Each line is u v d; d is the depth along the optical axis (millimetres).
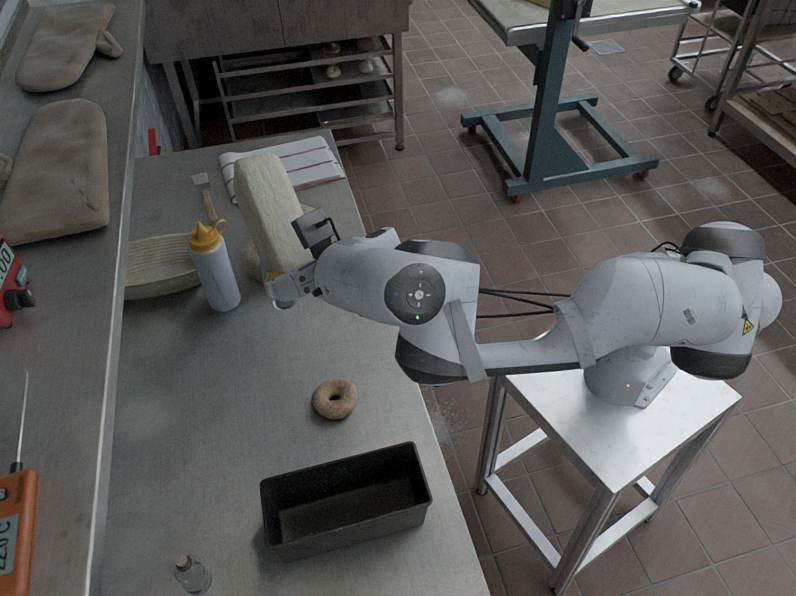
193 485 1012
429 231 2789
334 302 740
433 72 3886
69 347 656
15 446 572
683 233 2765
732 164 3144
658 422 1304
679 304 691
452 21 4443
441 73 3875
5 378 627
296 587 898
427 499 906
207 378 1165
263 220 894
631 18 2502
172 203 1548
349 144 3306
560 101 3374
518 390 1366
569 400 1344
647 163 2970
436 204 2929
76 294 711
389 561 923
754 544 1785
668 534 1808
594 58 4007
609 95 3660
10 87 1068
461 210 2896
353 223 1487
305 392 1140
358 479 983
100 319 684
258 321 1265
